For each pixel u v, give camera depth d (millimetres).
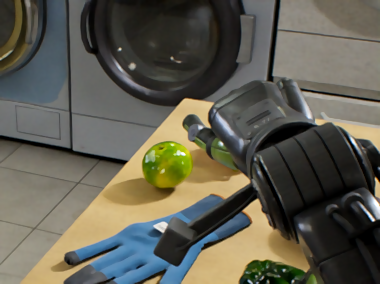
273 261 830
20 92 3016
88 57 2812
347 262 471
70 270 907
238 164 645
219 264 912
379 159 527
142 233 946
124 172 1100
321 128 526
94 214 1008
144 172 1042
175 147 1030
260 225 979
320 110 2572
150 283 883
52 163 3002
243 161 632
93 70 2829
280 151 524
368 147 532
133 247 926
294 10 2457
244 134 635
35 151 3088
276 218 524
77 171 2946
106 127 2924
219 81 2605
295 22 2474
